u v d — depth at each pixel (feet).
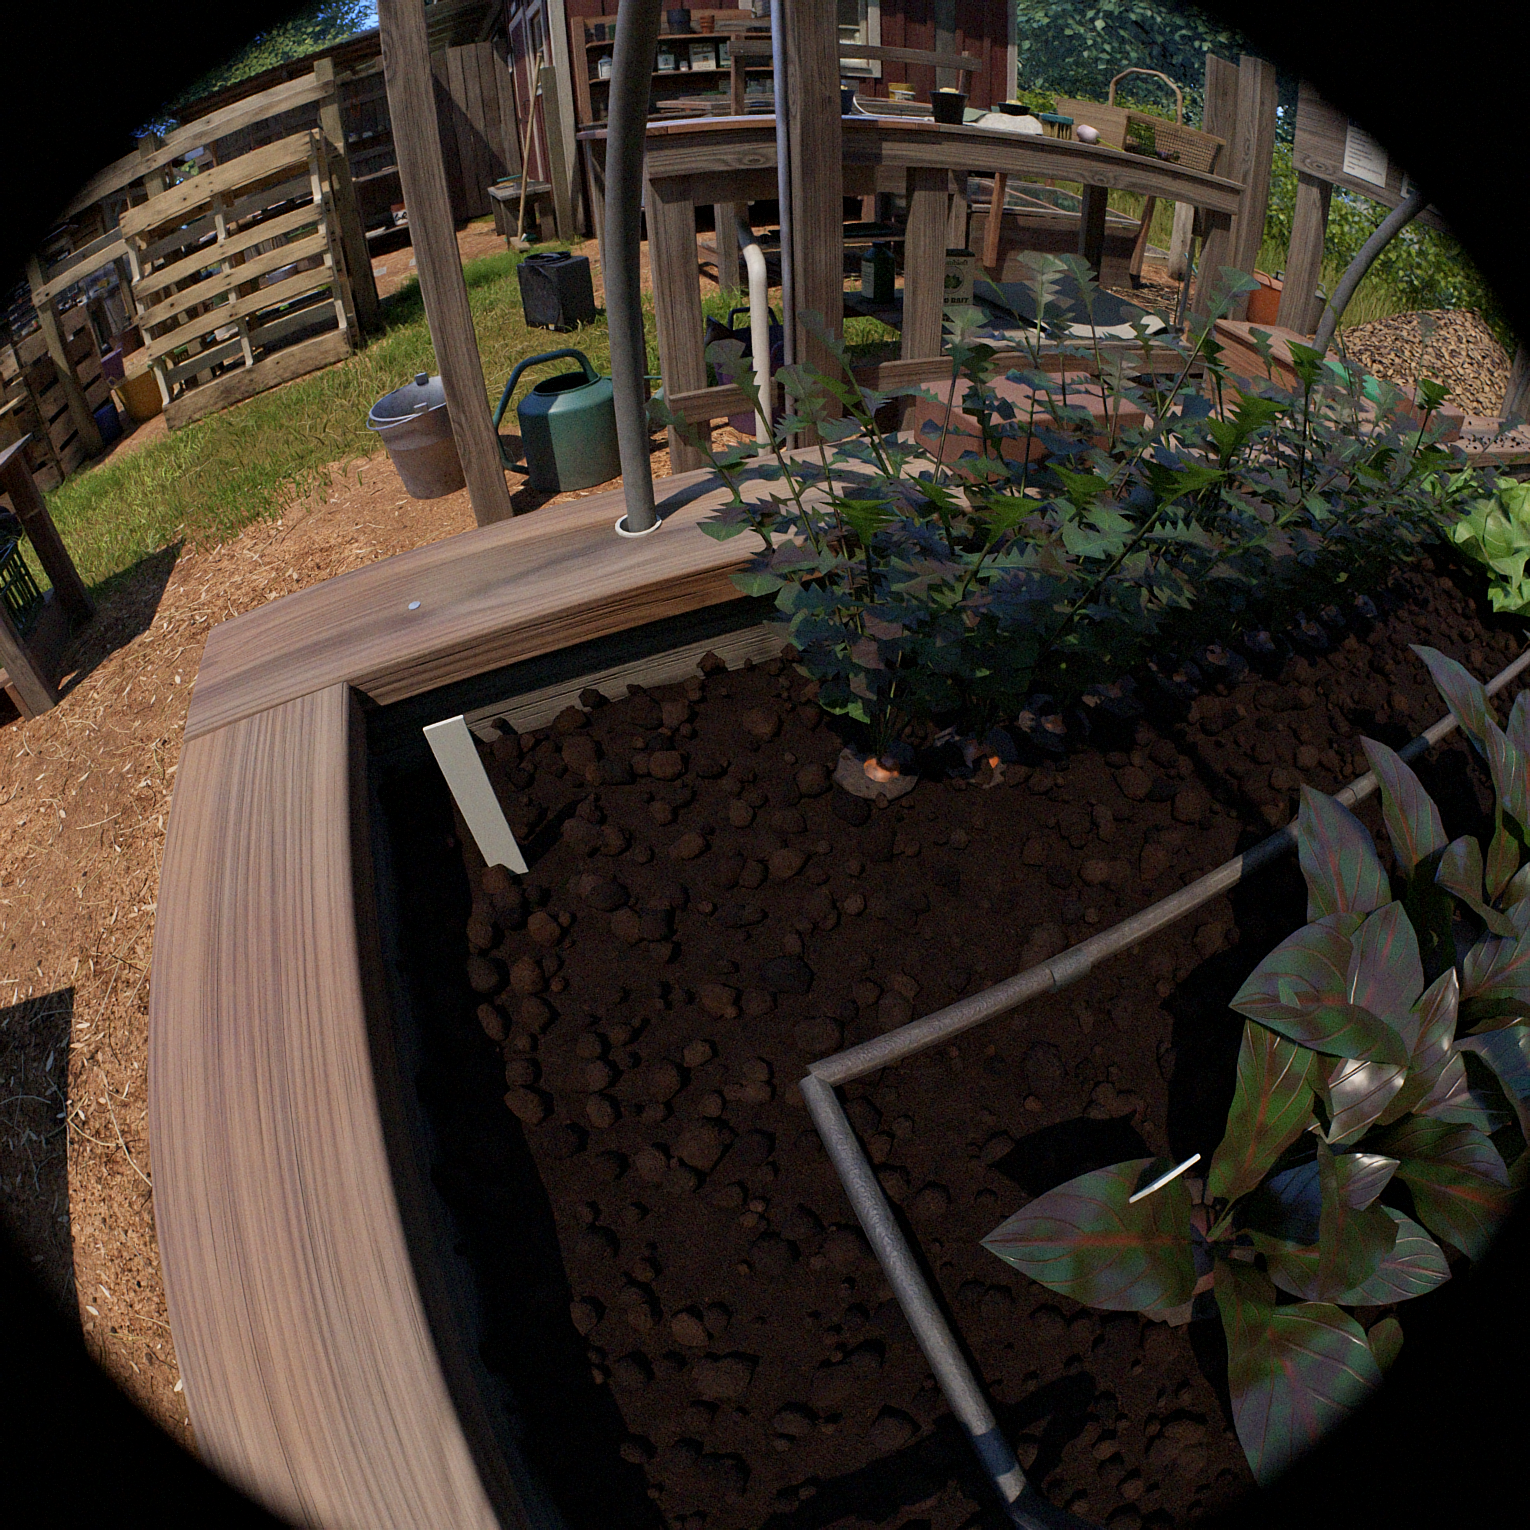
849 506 0.841
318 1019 1.009
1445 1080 0.815
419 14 2.615
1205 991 1.270
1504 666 1.901
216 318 8.276
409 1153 0.964
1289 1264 0.754
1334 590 1.629
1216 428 1.099
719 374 6.060
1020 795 1.627
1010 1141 1.123
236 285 8.143
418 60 2.868
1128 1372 0.853
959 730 1.724
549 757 1.701
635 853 1.556
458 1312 0.922
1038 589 1.030
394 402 5.836
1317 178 4.454
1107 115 4.271
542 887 1.549
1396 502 1.183
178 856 1.215
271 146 6.966
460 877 1.568
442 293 4.130
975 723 1.610
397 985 1.360
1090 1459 0.757
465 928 1.489
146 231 6.994
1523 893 1.035
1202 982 1.314
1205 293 5.567
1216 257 5.278
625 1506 0.764
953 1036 1.267
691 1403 0.888
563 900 1.525
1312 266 5.233
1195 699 1.813
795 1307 1.002
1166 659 1.841
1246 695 1.805
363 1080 0.949
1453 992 0.802
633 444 1.629
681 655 1.900
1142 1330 0.899
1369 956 0.909
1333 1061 0.874
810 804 1.641
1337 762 1.603
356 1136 0.892
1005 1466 0.730
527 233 15.730
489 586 1.691
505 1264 1.051
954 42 12.675
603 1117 1.203
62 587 5.162
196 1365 0.620
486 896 1.488
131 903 3.400
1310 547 1.188
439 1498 0.560
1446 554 2.328
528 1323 0.975
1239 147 4.867
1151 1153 1.109
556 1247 1.073
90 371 9.485
